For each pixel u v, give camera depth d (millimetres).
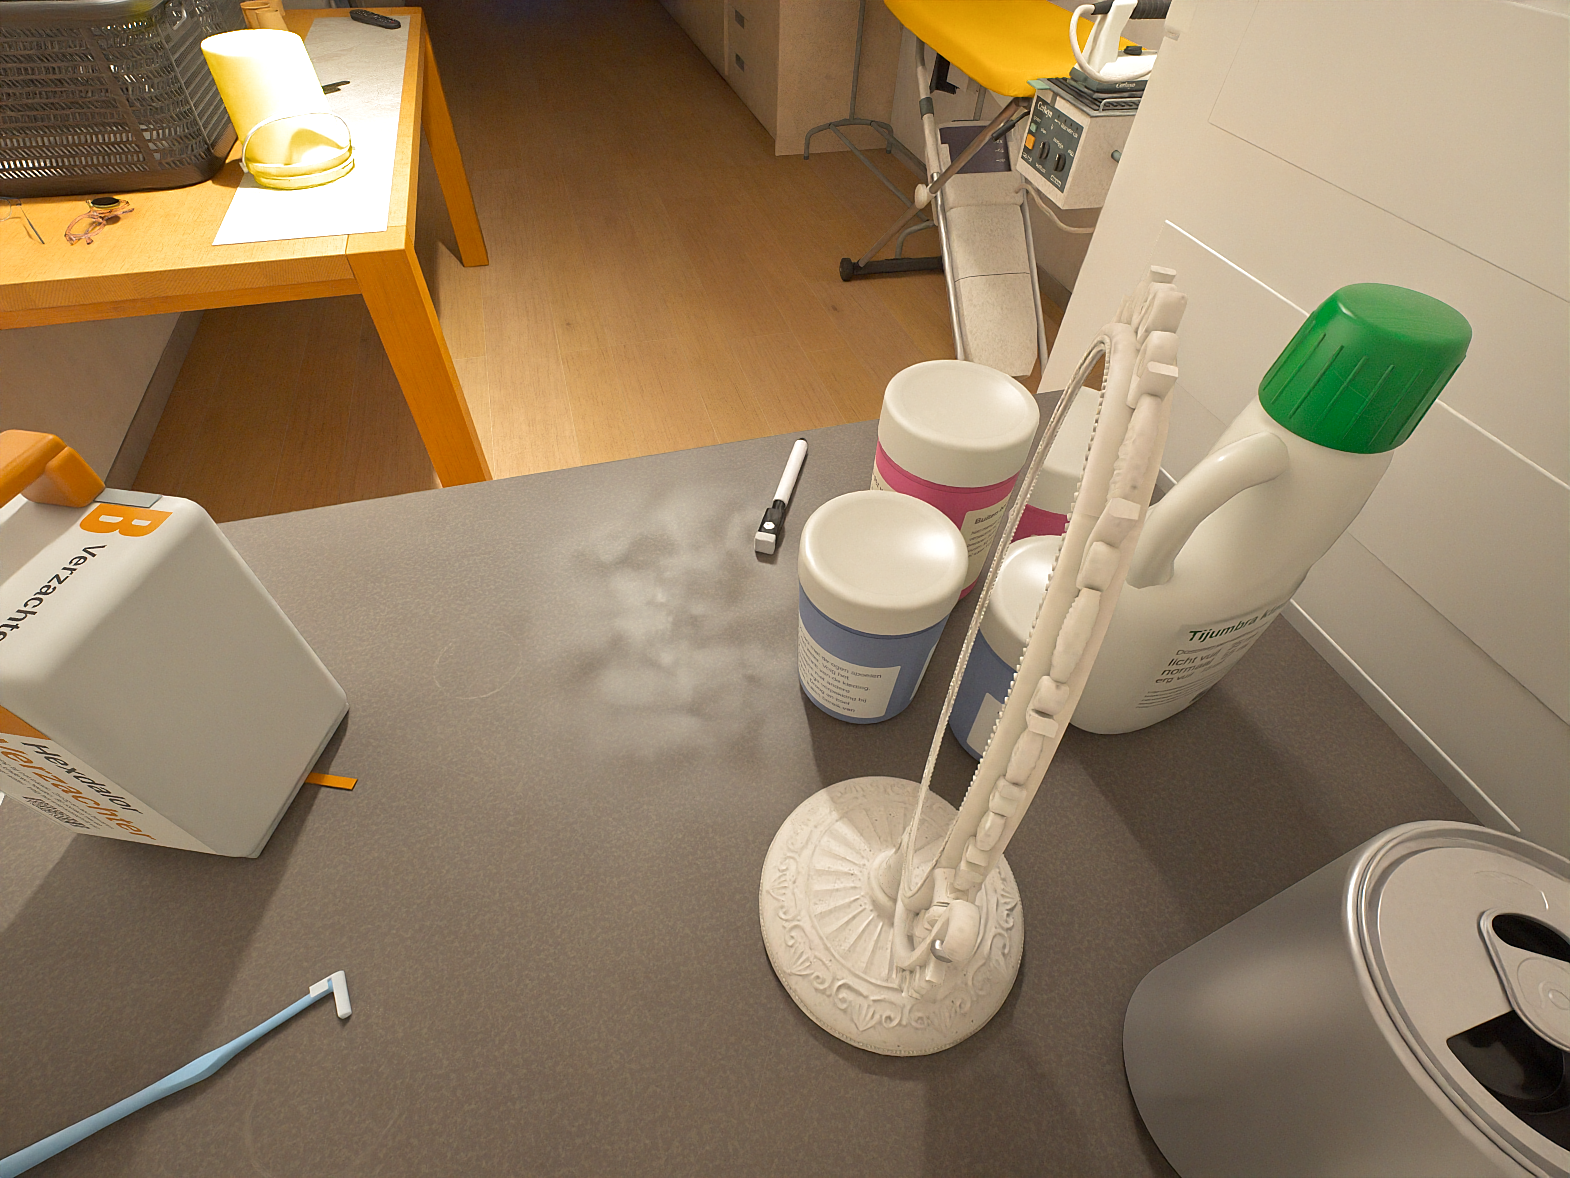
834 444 639
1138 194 613
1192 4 530
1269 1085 237
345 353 2304
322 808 406
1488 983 202
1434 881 221
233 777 356
